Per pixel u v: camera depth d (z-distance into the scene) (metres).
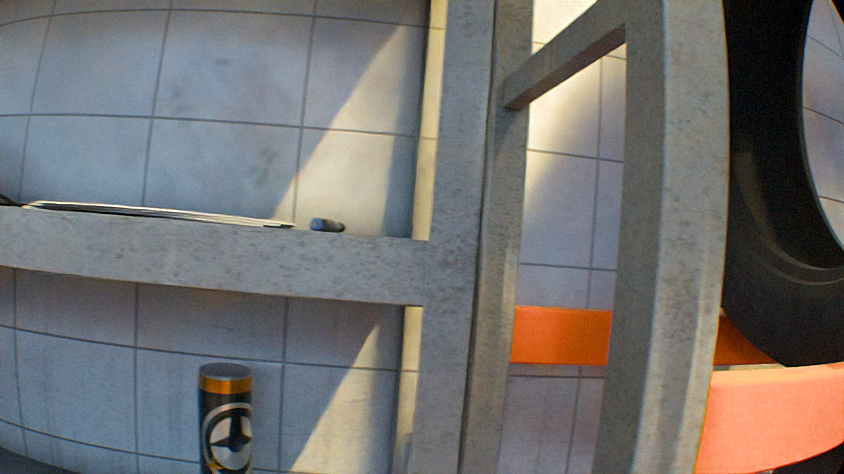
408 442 0.828
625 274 0.319
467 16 0.432
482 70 0.434
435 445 0.432
